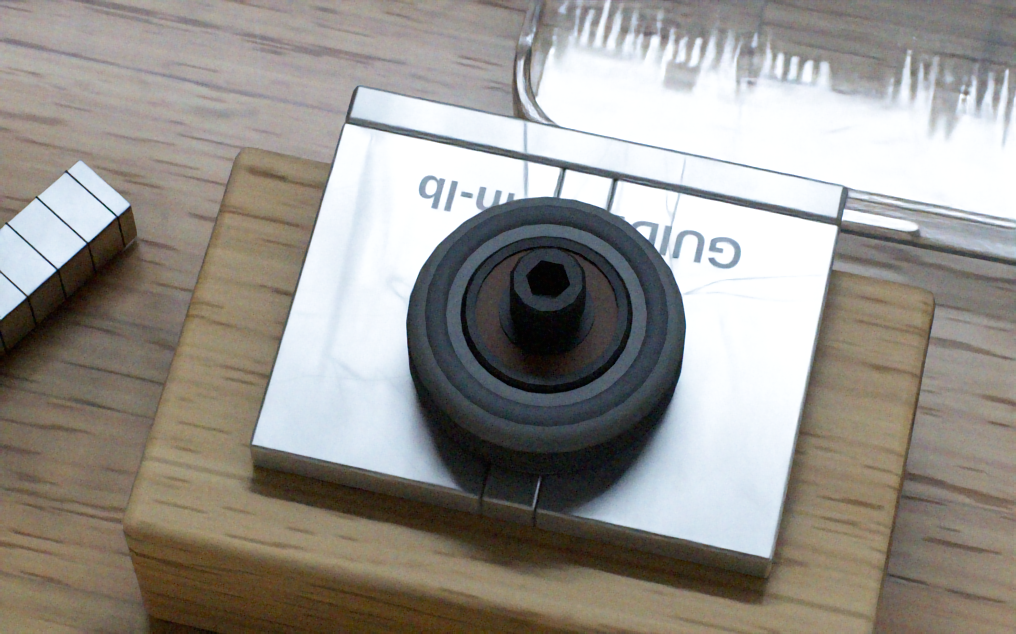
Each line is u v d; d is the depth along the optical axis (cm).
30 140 44.6
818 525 38.2
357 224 39.4
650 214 39.5
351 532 38.1
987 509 42.0
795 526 38.2
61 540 41.7
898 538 41.7
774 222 39.4
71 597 41.3
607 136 40.0
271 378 38.4
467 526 38.2
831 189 39.7
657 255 37.9
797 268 39.1
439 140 40.0
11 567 41.5
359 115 40.2
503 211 38.1
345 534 38.1
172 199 44.2
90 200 43.0
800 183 39.7
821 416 38.9
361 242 39.3
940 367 43.0
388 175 39.7
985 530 41.8
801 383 38.4
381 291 39.0
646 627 37.6
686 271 39.1
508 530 38.2
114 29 45.5
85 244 42.6
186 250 43.8
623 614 37.6
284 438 38.0
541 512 37.6
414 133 40.1
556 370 37.1
